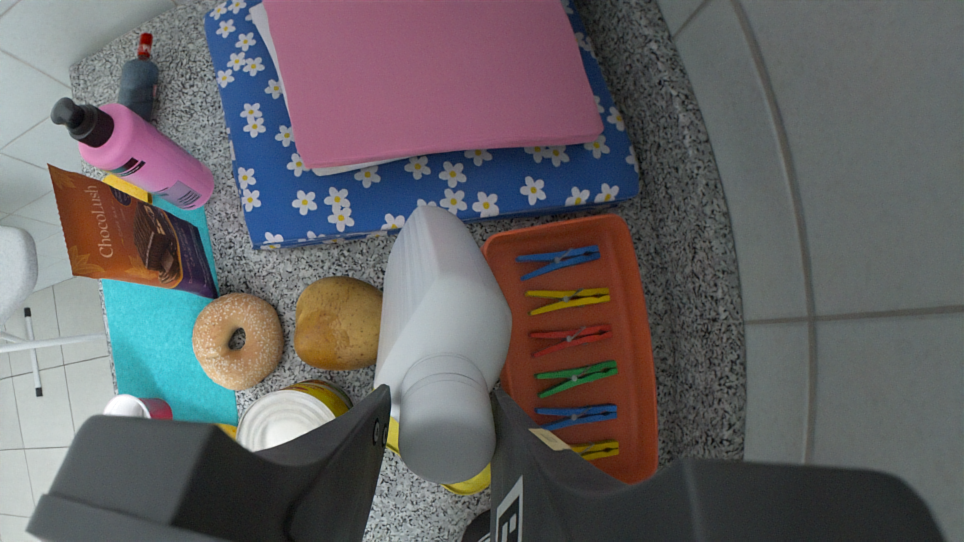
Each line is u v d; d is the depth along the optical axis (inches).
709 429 5.70
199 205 15.11
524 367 10.22
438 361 4.28
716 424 5.42
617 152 6.48
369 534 13.77
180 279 12.77
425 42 8.02
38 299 68.30
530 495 2.33
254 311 14.02
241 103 12.71
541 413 9.76
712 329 5.31
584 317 8.86
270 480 2.22
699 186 4.69
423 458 4.06
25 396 73.00
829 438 2.61
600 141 6.71
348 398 13.36
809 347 2.93
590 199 7.37
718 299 4.94
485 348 4.15
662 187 6.05
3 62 17.02
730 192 4.13
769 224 3.35
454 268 4.69
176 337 16.80
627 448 8.37
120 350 18.34
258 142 12.67
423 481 12.56
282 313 14.52
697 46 3.52
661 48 4.27
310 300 12.12
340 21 9.07
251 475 2.03
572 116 6.34
